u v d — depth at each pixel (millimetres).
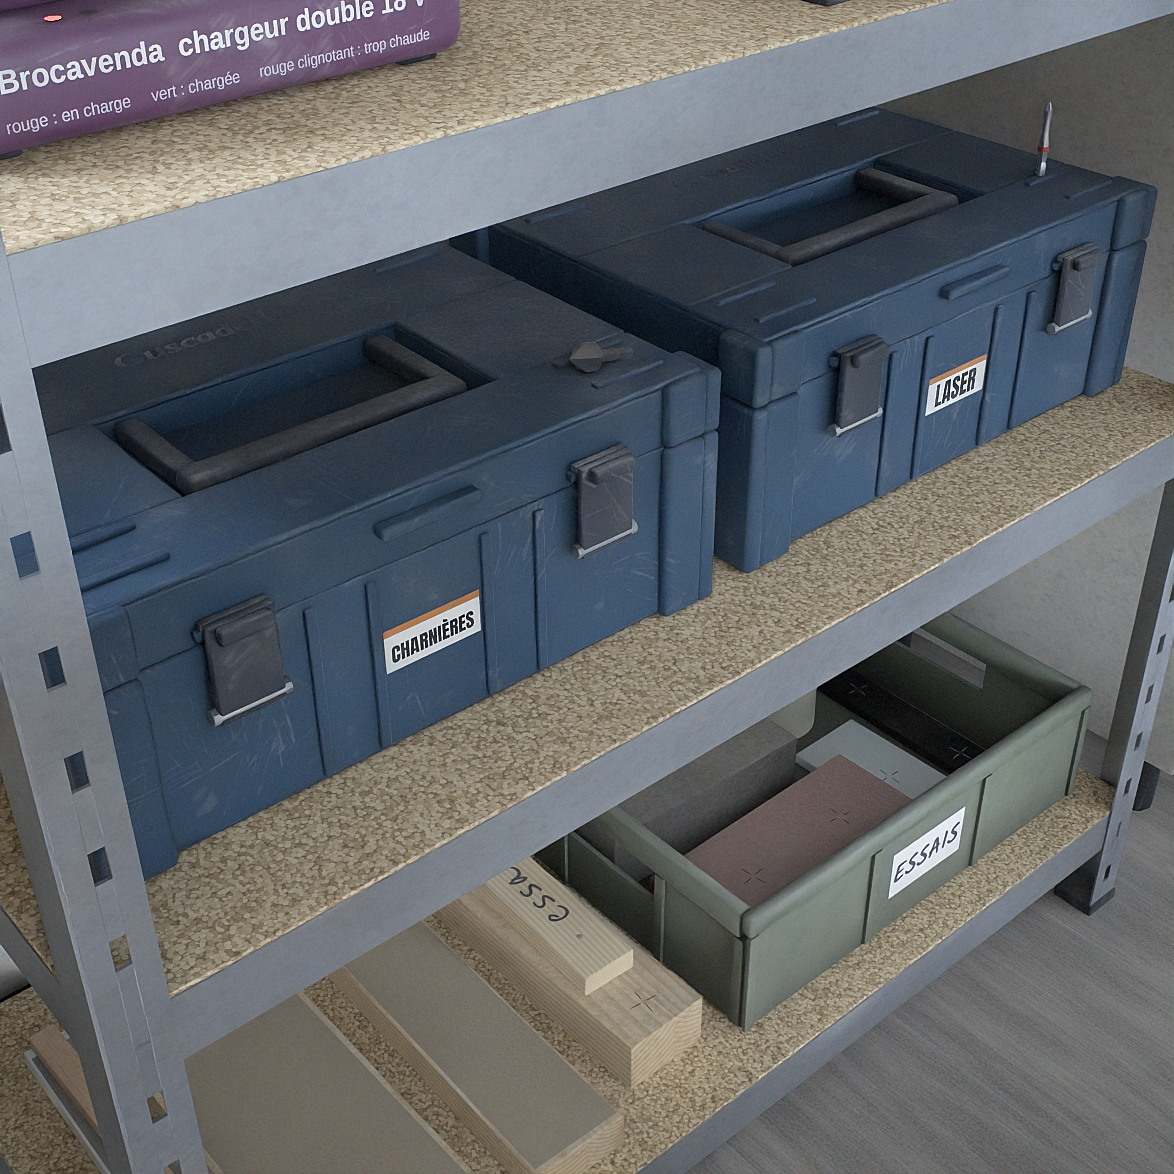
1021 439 1131
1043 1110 1258
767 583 982
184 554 723
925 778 1379
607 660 917
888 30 755
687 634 938
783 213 1120
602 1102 1086
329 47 647
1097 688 1464
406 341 929
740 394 921
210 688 747
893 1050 1308
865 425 987
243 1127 1086
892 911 1248
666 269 991
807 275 981
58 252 530
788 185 1113
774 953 1148
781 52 714
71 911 651
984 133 1335
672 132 690
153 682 724
